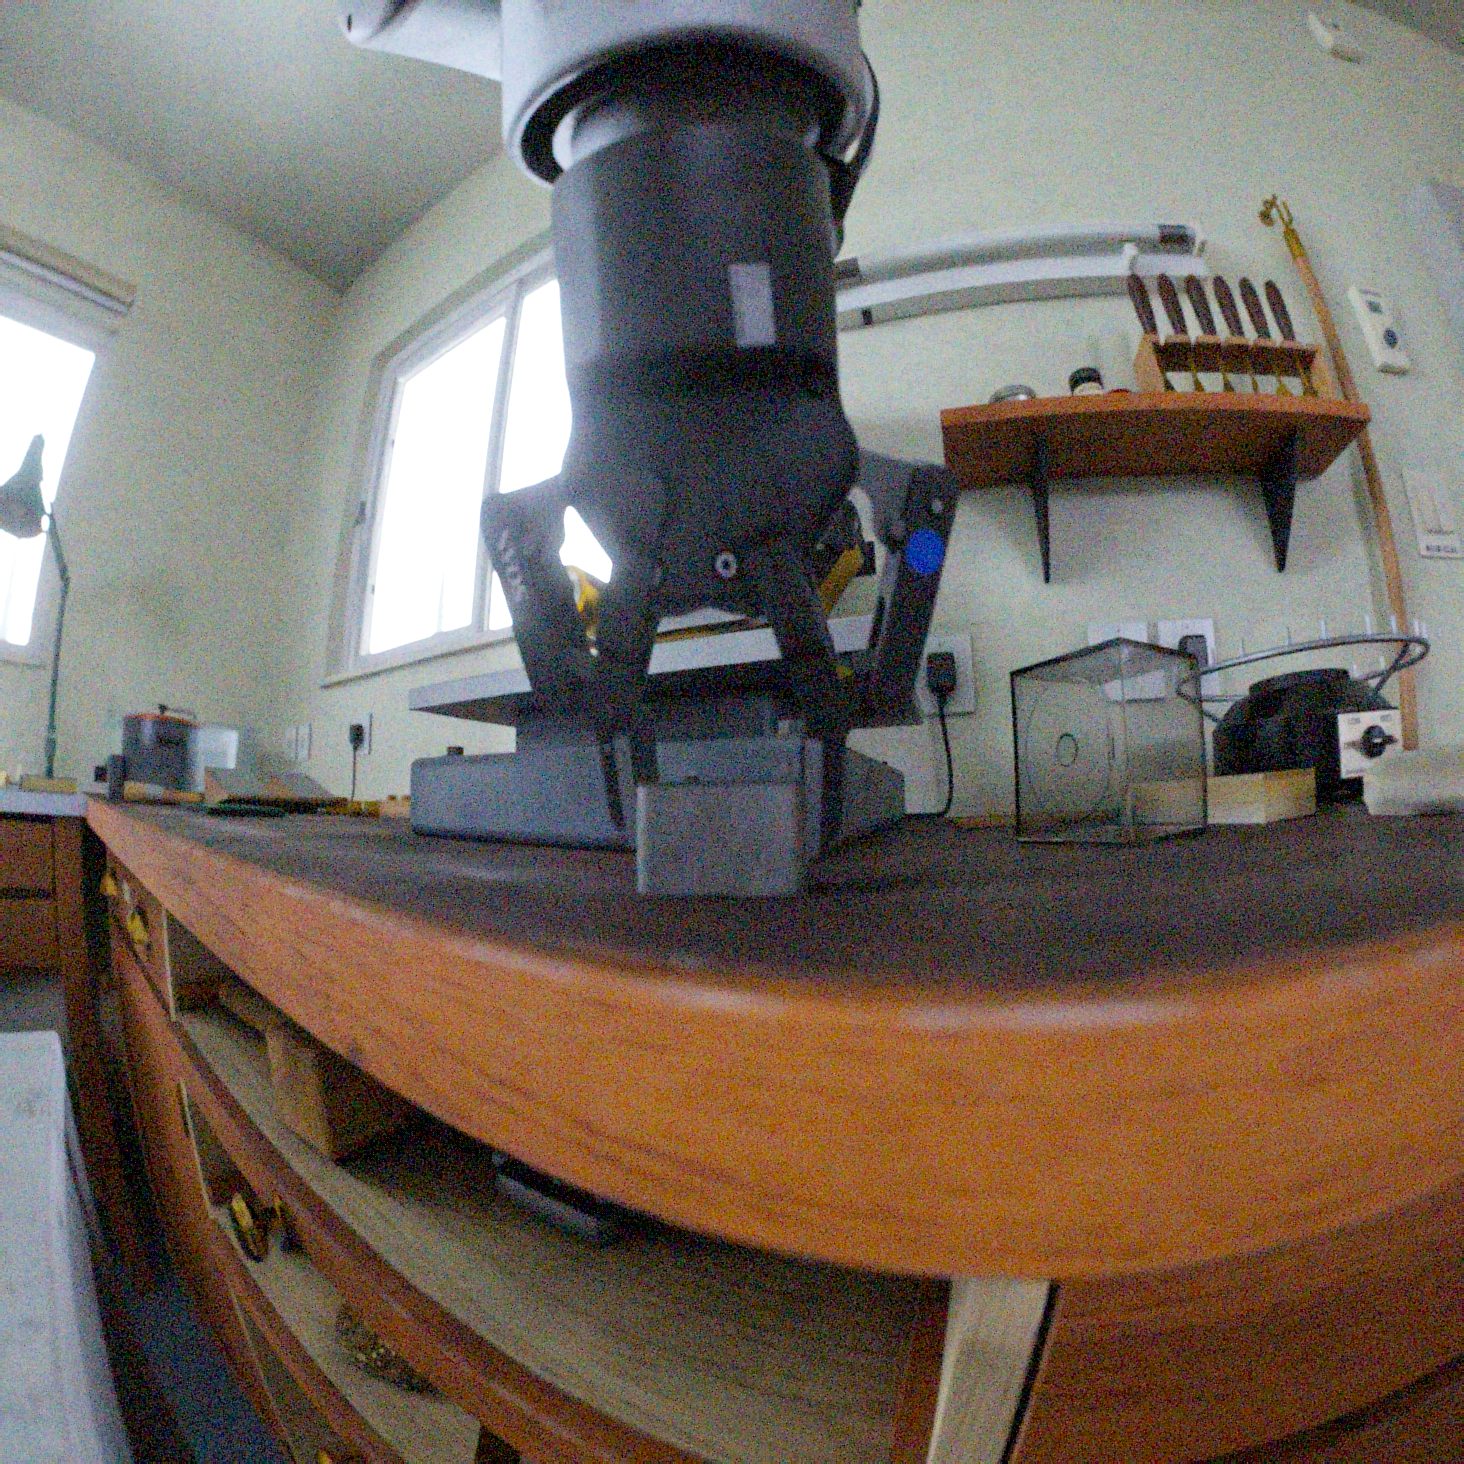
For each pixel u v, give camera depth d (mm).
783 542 137
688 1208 80
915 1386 115
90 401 856
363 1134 253
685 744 298
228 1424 362
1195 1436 56
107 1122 540
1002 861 203
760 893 156
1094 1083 57
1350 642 230
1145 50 517
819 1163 72
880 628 165
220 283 1167
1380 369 367
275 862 180
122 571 1013
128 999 552
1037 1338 92
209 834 258
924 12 723
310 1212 192
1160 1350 69
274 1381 319
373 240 1457
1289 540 475
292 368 1499
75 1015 531
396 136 1112
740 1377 146
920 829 446
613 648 157
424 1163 260
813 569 517
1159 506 566
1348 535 425
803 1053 75
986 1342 89
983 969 78
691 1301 185
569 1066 91
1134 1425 66
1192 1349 65
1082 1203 55
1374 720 232
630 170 92
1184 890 106
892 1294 179
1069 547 620
